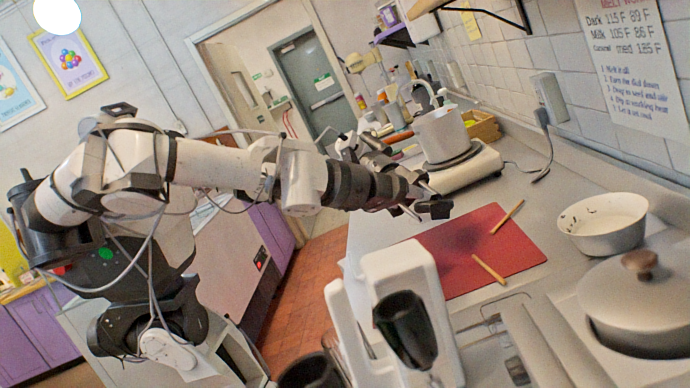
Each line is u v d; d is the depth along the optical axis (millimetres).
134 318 1081
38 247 785
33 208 753
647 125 729
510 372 516
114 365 2488
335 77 7636
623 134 828
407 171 1038
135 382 2515
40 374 4390
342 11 3878
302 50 7532
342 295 593
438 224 1162
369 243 1257
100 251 963
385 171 1059
